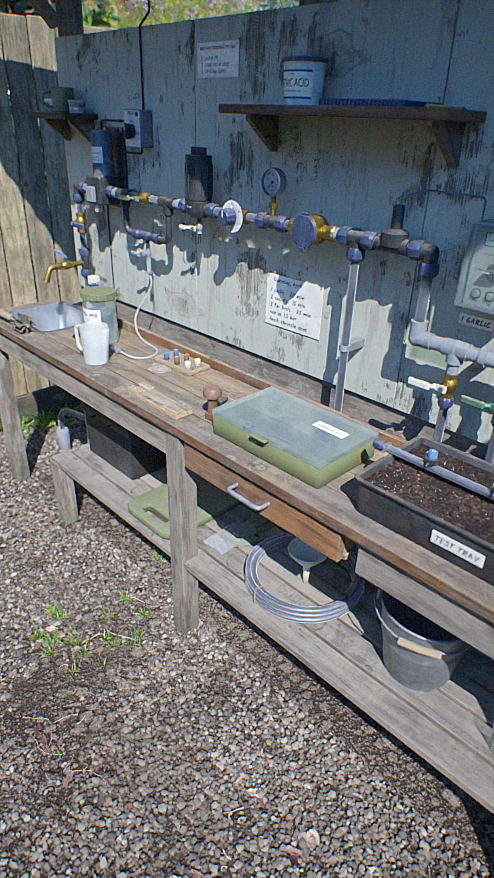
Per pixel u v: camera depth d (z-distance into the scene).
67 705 1.614
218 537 1.797
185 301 2.007
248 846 1.309
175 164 1.819
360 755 1.505
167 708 1.618
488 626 0.987
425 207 1.281
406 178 1.290
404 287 1.382
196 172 1.619
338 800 1.416
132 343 1.998
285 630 1.491
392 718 1.278
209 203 1.652
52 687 1.663
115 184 2.005
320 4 1.300
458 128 1.147
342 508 1.189
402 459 1.226
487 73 1.103
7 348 2.166
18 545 2.207
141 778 1.439
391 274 1.396
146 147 1.847
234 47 1.506
